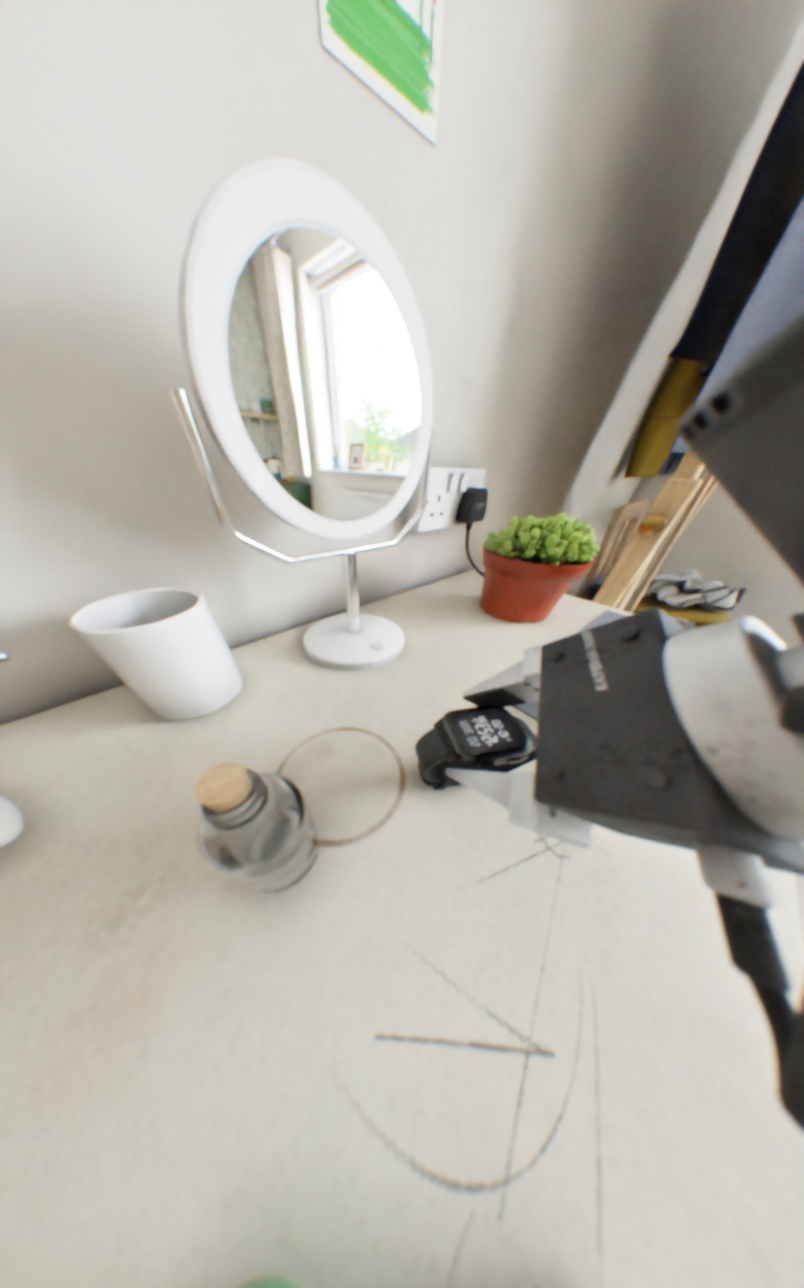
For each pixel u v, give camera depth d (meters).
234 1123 0.090
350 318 0.161
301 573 0.338
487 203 0.262
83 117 0.132
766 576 1.054
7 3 0.112
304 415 0.171
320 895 0.137
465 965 0.120
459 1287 0.073
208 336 0.130
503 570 0.343
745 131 0.448
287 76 0.161
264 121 0.164
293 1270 0.074
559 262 0.347
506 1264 0.075
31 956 0.118
